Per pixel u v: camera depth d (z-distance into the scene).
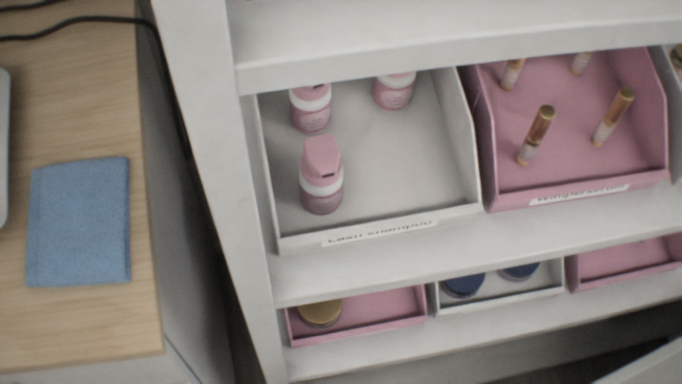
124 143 0.747
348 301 1.101
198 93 0.373
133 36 0.800
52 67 0.782
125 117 0.759
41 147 0.743
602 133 0.757
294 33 0.372
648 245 1.152
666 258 1.144
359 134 0.778
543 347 1.472
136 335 0.670
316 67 0.377
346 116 0.786
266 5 0.379
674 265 1.101
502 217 0.752
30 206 0.706
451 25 0.378
